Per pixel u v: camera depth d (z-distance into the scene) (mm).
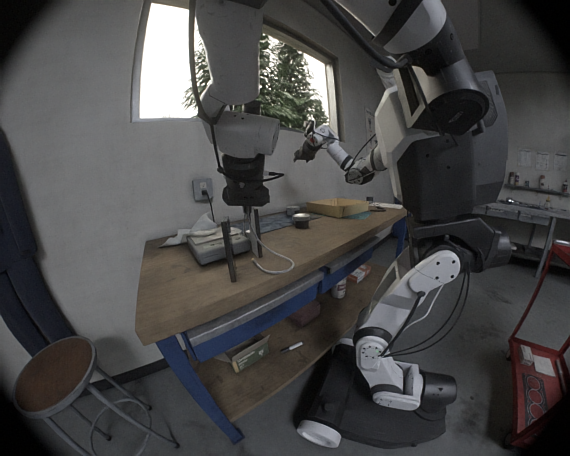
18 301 298
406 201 359
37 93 271
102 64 434
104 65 442
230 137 266
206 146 891
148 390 699
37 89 264
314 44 1247
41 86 273
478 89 108
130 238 718
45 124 344
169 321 284
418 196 322
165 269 482
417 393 452
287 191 1320
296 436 554
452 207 296
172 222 850
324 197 1610
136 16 429
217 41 121
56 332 419
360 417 515
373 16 100
